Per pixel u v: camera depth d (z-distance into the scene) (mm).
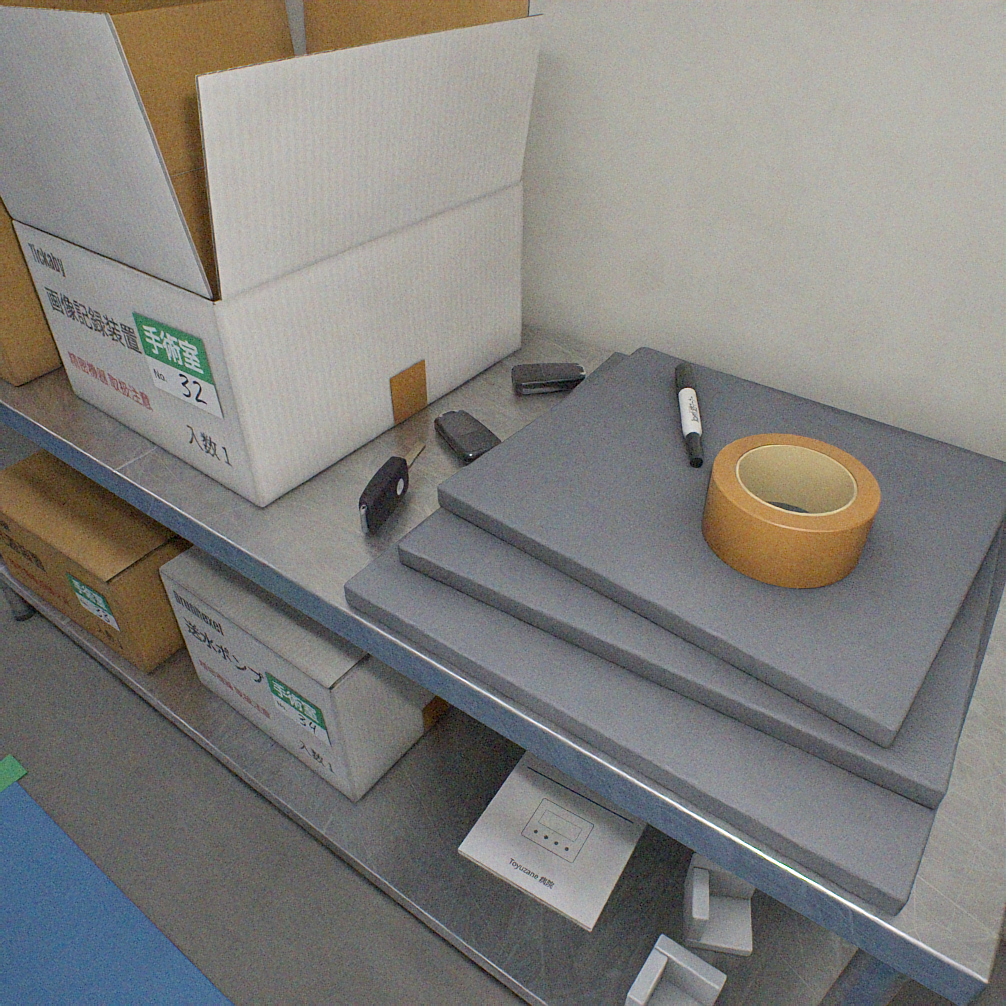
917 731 448
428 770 1049
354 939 1016
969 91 588
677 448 640
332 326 660
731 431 660
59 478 1241
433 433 767
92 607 1151
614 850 949
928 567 528
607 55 742
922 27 585
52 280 719
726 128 713
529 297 949
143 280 607
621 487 599
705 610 498
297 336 633
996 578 575
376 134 598
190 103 812
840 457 543
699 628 489
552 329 953
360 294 671
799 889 426
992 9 554
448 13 755
